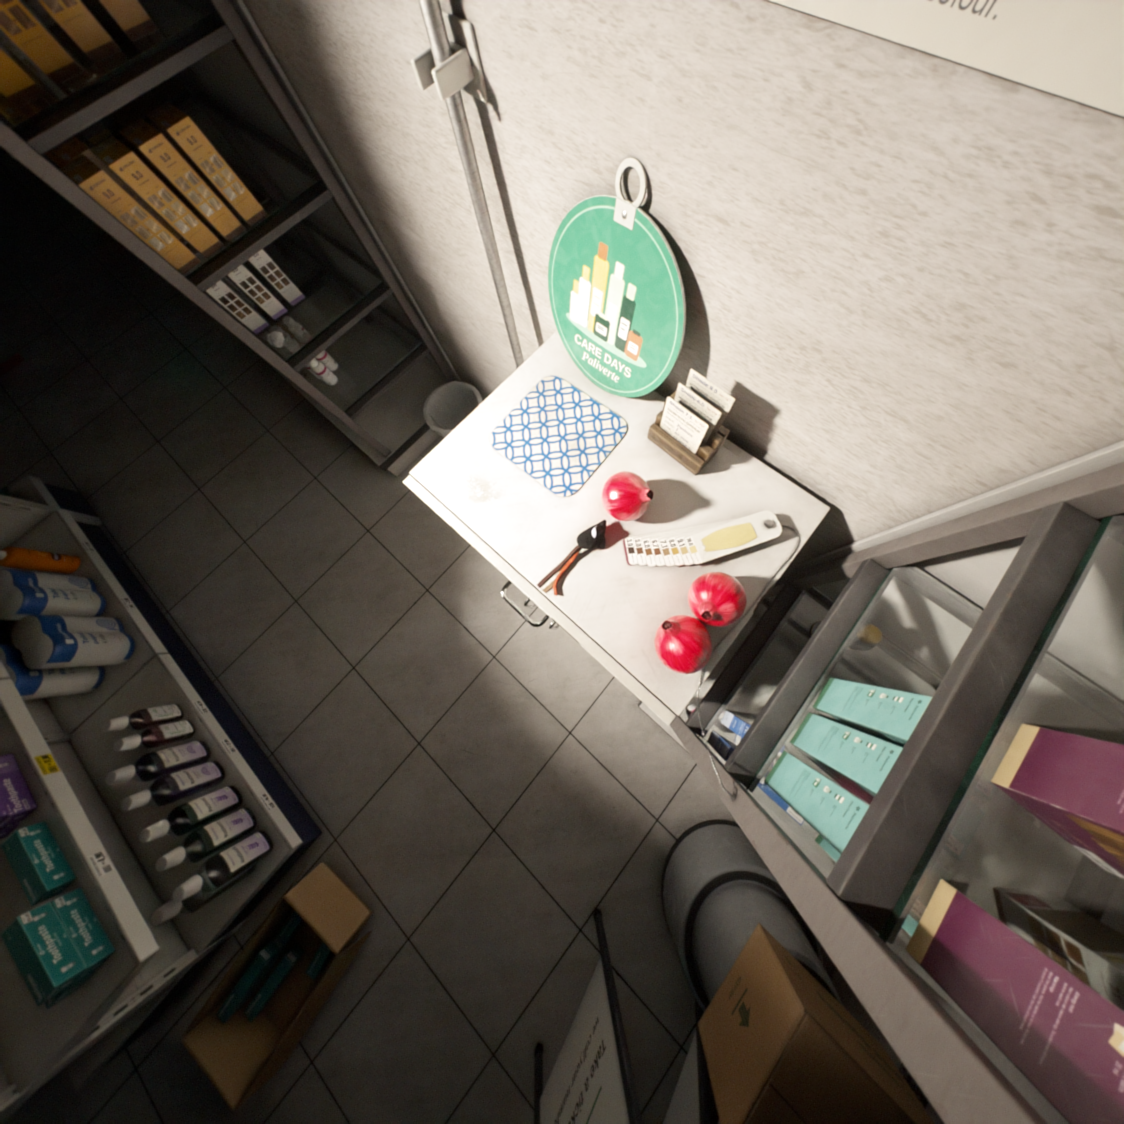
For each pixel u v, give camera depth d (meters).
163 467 1.666
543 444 0.607
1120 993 0.452
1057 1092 0.152
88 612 1.284
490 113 0.453
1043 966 0.177
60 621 1.157
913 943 0.224
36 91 0.562
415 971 1.100
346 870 1.183
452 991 1.081
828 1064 0.564
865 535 0.574
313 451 1.644
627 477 0.506
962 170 0.242
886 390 0.383
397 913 1.143
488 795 1.220
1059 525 0.300
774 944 0.725
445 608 1.408
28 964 0.695
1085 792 0.205
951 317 0.303
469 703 1.305
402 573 1.458
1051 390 0.295
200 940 1.028
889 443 0.427
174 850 0.919
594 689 1.295
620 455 0.596
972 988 0.191
